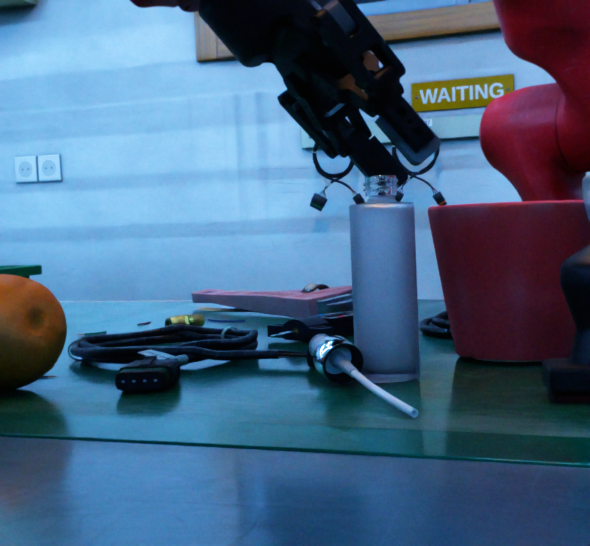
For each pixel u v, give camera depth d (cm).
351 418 45.8
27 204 327.2
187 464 38.8
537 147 116.4
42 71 321.5
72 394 55.4
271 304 94.0
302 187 291.7
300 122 69.2
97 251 318.8
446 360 62.3
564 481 34.5
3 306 55.3
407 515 31.3
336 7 57.1
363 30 57.3
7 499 35.0
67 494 35.3
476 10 267.8
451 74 273.5
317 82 61.3
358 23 57.3
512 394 50.2
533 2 107.4
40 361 56.4
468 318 60.4
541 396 49.4
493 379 54.8
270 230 296.4
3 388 56.8
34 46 321.9
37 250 327.1
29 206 327.0
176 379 57.2
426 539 28.9
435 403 48.6
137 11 307.4
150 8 305.7
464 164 273.9
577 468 36.1
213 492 34.7
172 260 309.1
